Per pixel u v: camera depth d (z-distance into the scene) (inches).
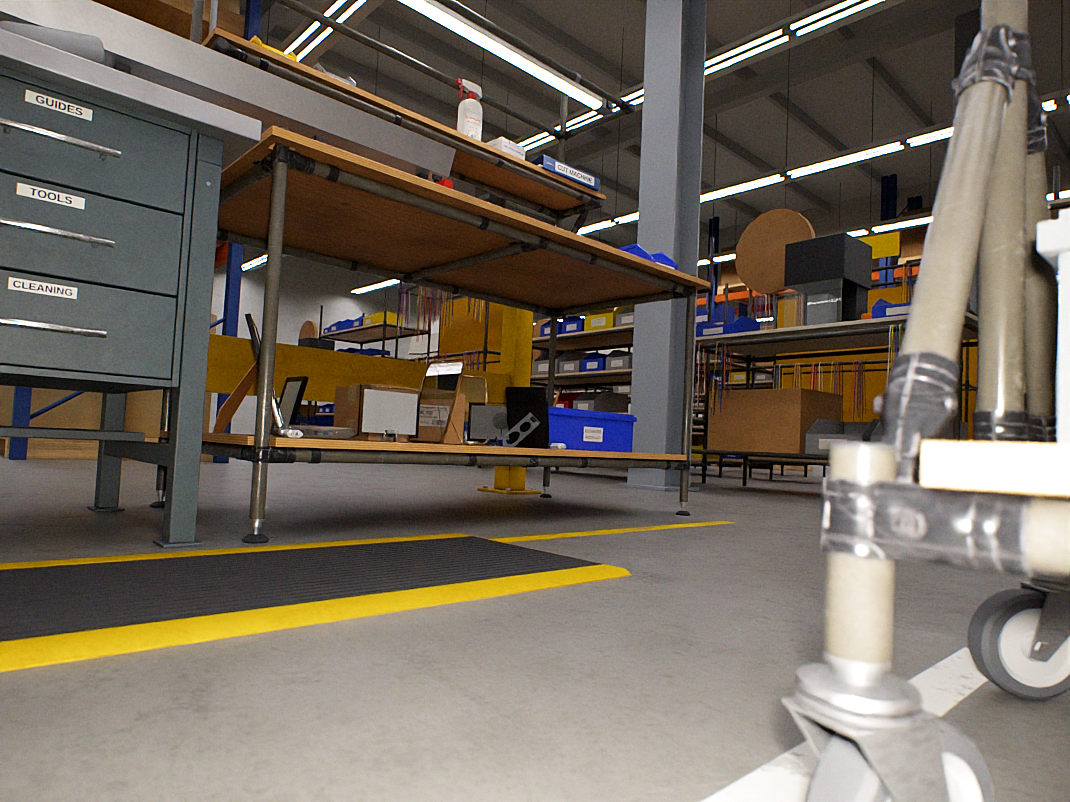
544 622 32.24
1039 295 21.40
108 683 21.94
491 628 30.76
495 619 32.36
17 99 41.31
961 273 14.74
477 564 44.58
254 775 16.55
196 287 48.76
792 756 18.99
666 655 27.94
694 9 156.63
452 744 18.80
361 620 31.03
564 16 360.63
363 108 77.26
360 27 378.86
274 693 21.83
